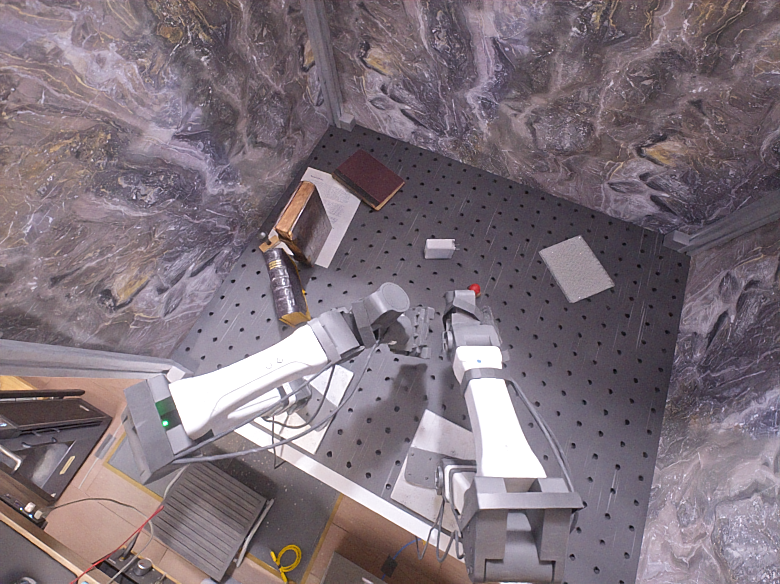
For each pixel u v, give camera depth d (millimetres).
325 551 1266
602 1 512
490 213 909
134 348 670
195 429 339
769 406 532
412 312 565
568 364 764
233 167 719
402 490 673
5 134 371
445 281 842
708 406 632
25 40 356
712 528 536
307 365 420
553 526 290
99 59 422
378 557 1256
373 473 694
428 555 1255
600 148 735
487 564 302
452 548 649
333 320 466
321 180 957
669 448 675
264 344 794
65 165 435
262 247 862
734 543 499
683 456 638
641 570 622
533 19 573
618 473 686
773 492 480
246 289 847
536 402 748
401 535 1279
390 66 787
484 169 956
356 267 860
